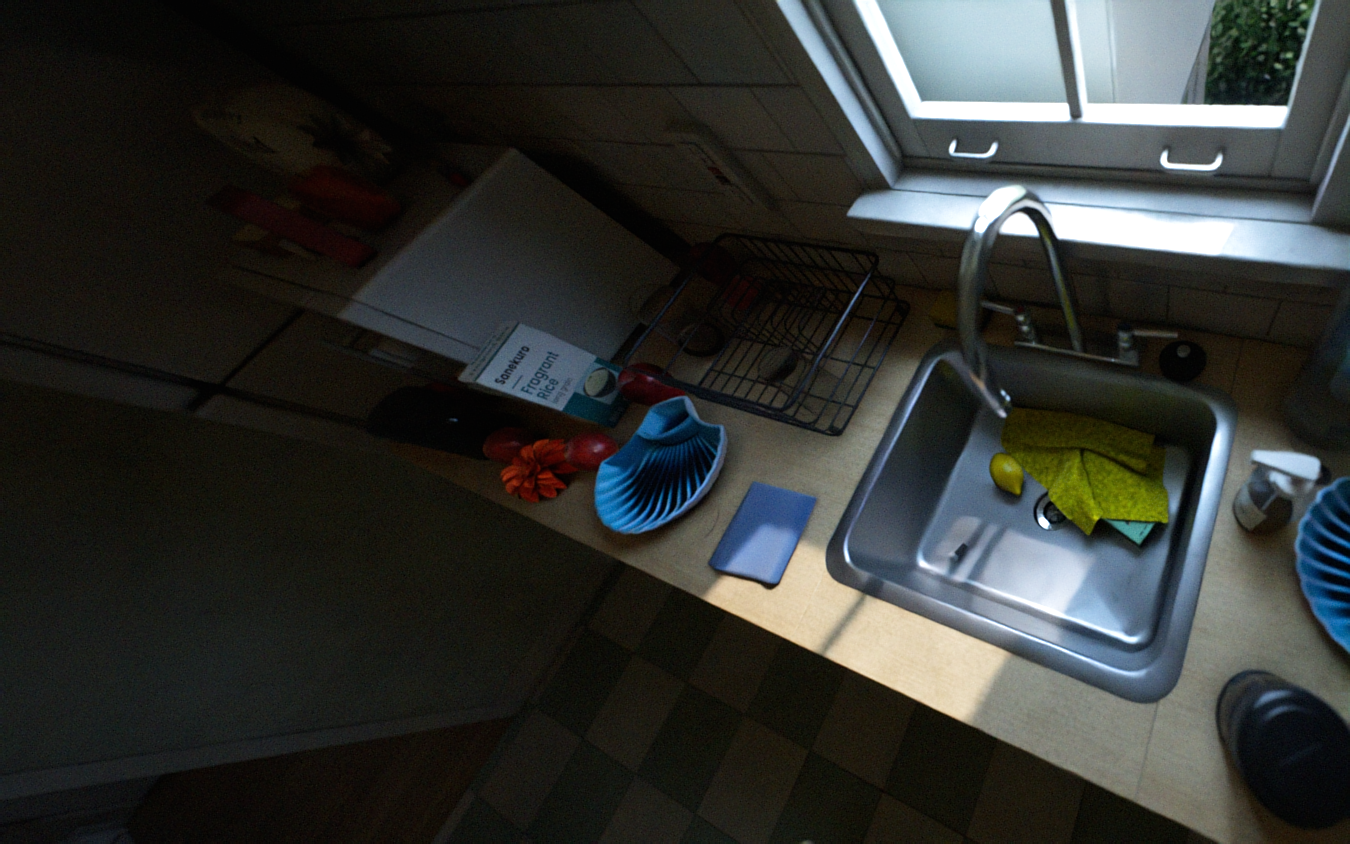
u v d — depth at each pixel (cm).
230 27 70.5
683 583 61.6
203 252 67.9
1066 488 69.5
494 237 64.8
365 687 125.1
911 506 71.6
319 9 59.4
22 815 152.5
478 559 139.8
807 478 64.7
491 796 147.6
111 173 61.3
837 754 133.7
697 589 60.8
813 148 54.3
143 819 168.1
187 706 102.1
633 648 159.4
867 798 127.7
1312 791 31.1
